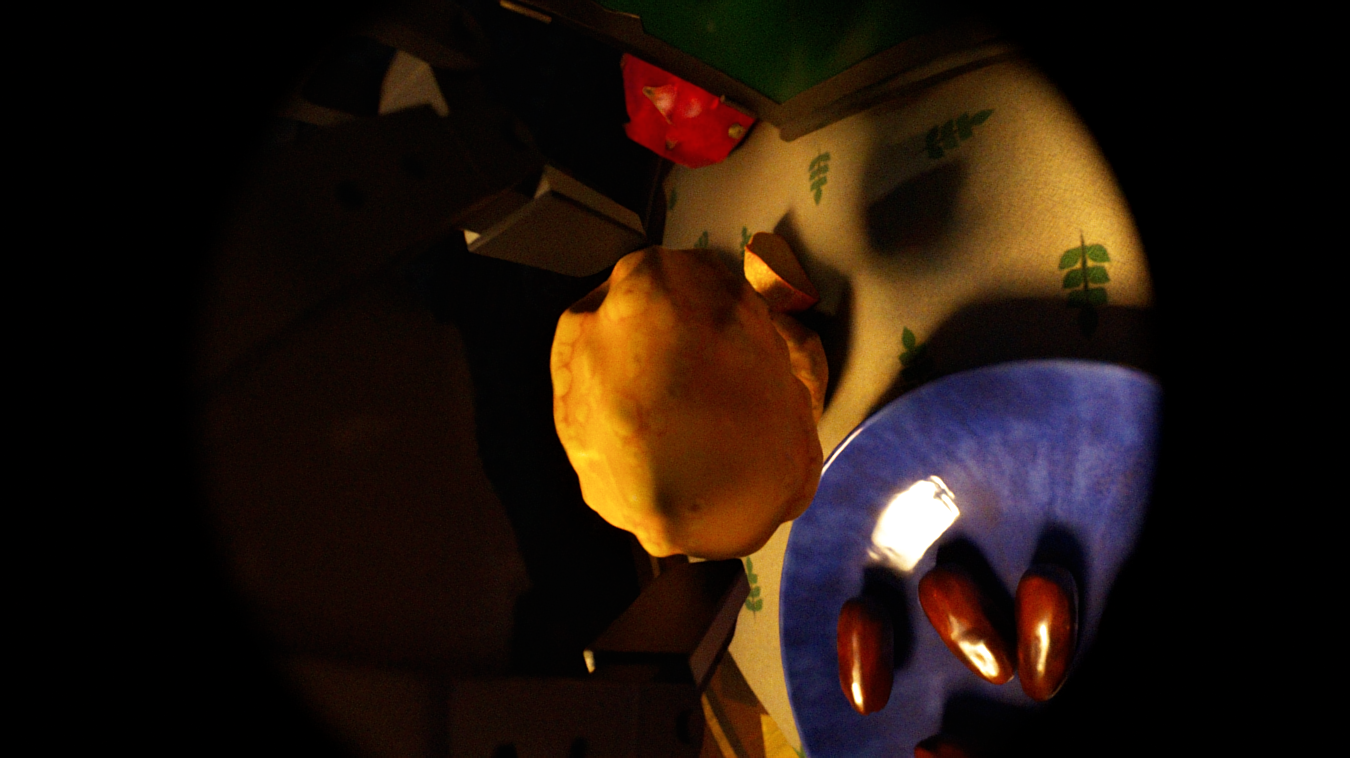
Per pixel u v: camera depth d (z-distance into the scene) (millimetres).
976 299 150
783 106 205
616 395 78
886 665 135
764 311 92
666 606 87
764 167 275
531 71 963
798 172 245
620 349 82
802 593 166
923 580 133
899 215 183
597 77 996
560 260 98
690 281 89
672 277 84
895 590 152
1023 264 136
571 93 1021
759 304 92
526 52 936
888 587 154
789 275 219
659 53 181
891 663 136
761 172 277
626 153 1084
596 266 108
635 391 77
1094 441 98
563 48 956
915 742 131
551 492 1119
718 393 77
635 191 833
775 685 212
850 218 208
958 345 155
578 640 2059
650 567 349
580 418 85
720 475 74
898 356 177
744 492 76
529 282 792
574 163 1123
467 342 1324
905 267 178
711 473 74
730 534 78
